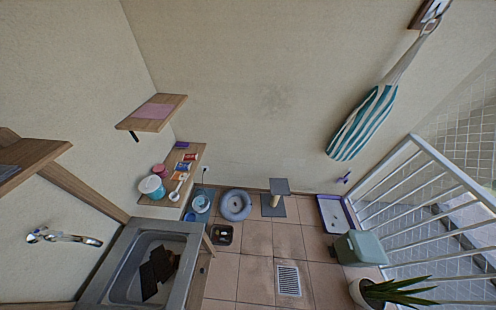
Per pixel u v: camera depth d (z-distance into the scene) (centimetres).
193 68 93.9
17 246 47.0
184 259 73.0
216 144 140.4
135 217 86.6
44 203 52.5
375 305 110.8
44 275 54.0
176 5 73.6
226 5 72.1
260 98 104.4
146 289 77.1
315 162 146.9
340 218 169.0
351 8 69.3
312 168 153.8
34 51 47.4
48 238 49.2
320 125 116.0
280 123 117.8
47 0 49.4
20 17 44.1
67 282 61.4
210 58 89.0
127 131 85.0
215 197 187.2
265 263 140.1
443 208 175.5
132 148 89.5
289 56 85.0
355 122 99.2
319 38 78.1
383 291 102.1
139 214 99.8
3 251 44.4
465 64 80.9
